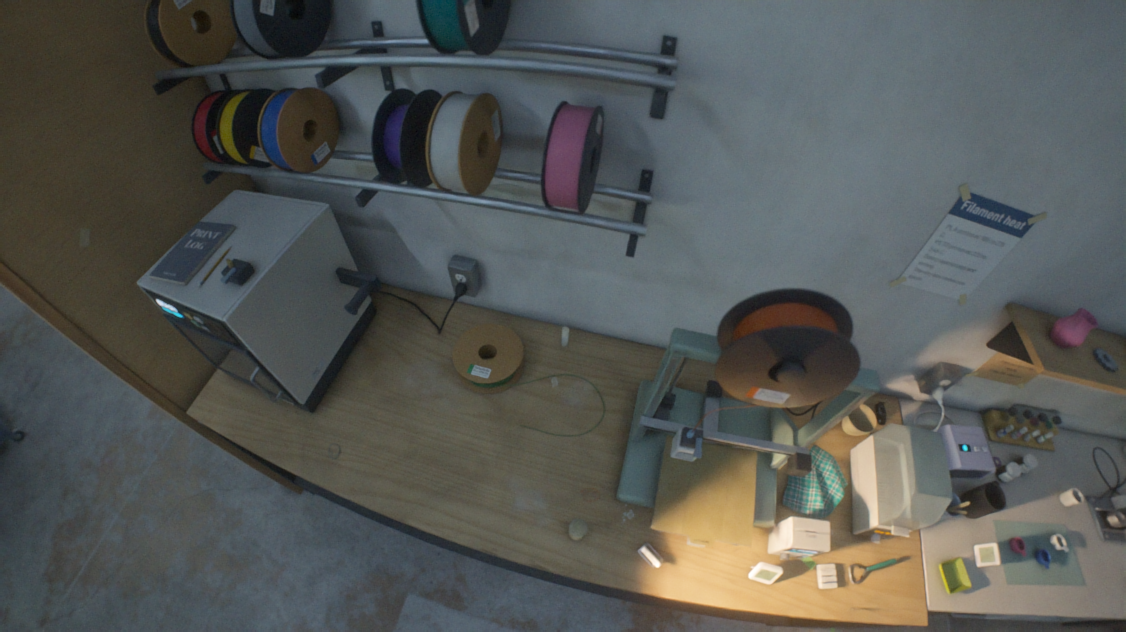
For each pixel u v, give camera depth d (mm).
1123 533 725
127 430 1795
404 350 1236
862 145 649
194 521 1539
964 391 1026
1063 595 664
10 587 1131
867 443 942
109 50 637
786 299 506
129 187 787
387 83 815
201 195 1013
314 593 1418
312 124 848
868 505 841
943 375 941
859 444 979
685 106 711
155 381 953
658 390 792
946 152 593
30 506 1403
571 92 751
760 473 943
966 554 786
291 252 885
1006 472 888
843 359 470
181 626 1221
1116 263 574
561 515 934
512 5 646
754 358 515
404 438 1050
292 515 1635
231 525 1559
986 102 503
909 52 505
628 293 1129
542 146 860
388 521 1480
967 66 480
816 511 893
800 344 472
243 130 794
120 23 638
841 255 839
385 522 1476
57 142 591
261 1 535
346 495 934
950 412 1080
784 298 506
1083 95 421
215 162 885
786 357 497
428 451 1030
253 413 1060
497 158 847
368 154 909
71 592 1194
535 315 1317
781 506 932
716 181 808
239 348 817
